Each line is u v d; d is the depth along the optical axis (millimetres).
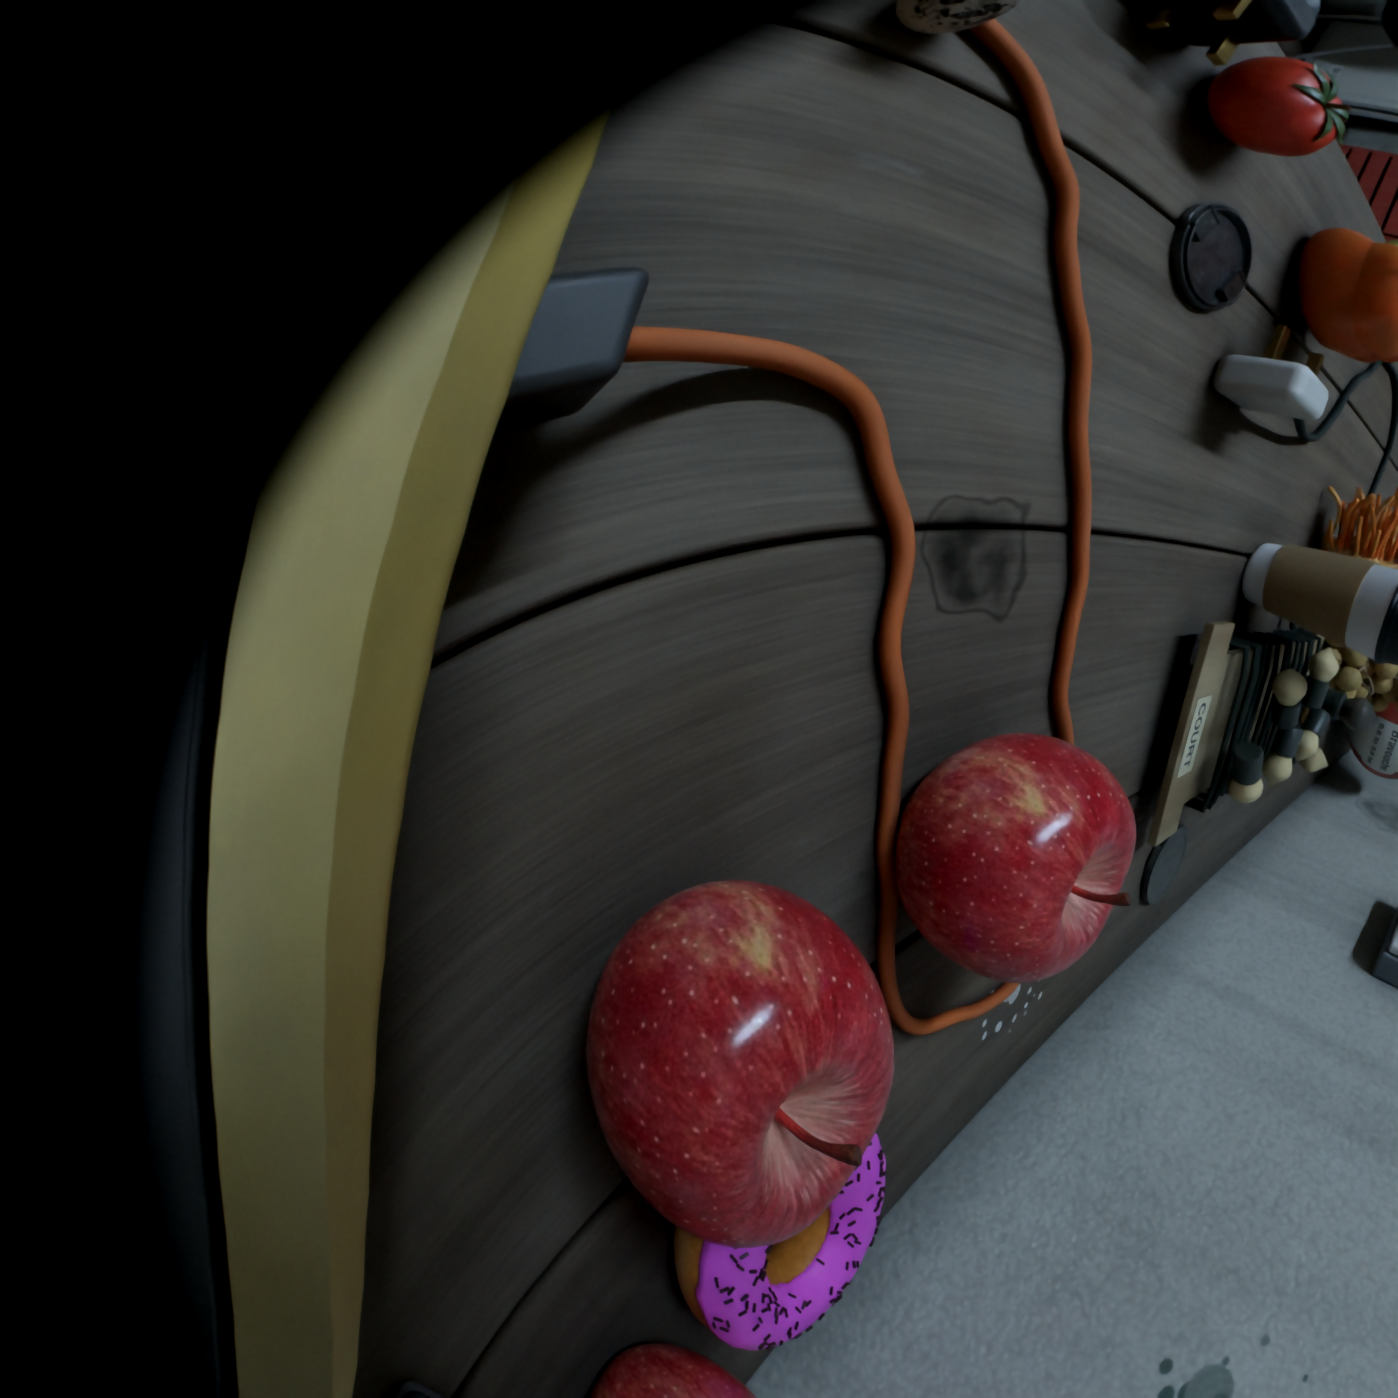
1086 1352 293
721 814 125
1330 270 139
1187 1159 397
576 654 61
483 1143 72
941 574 151
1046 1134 382
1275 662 392
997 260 68
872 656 147
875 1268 289
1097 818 193
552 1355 95
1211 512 264
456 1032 60
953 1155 353
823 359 58
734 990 97
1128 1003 484
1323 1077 481
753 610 100
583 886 90
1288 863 714
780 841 151
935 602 156
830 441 84
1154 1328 313
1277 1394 300
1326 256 132
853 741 160
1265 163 70
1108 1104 412
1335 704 516
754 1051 98
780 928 110
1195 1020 490
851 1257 220
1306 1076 477
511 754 56
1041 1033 415
